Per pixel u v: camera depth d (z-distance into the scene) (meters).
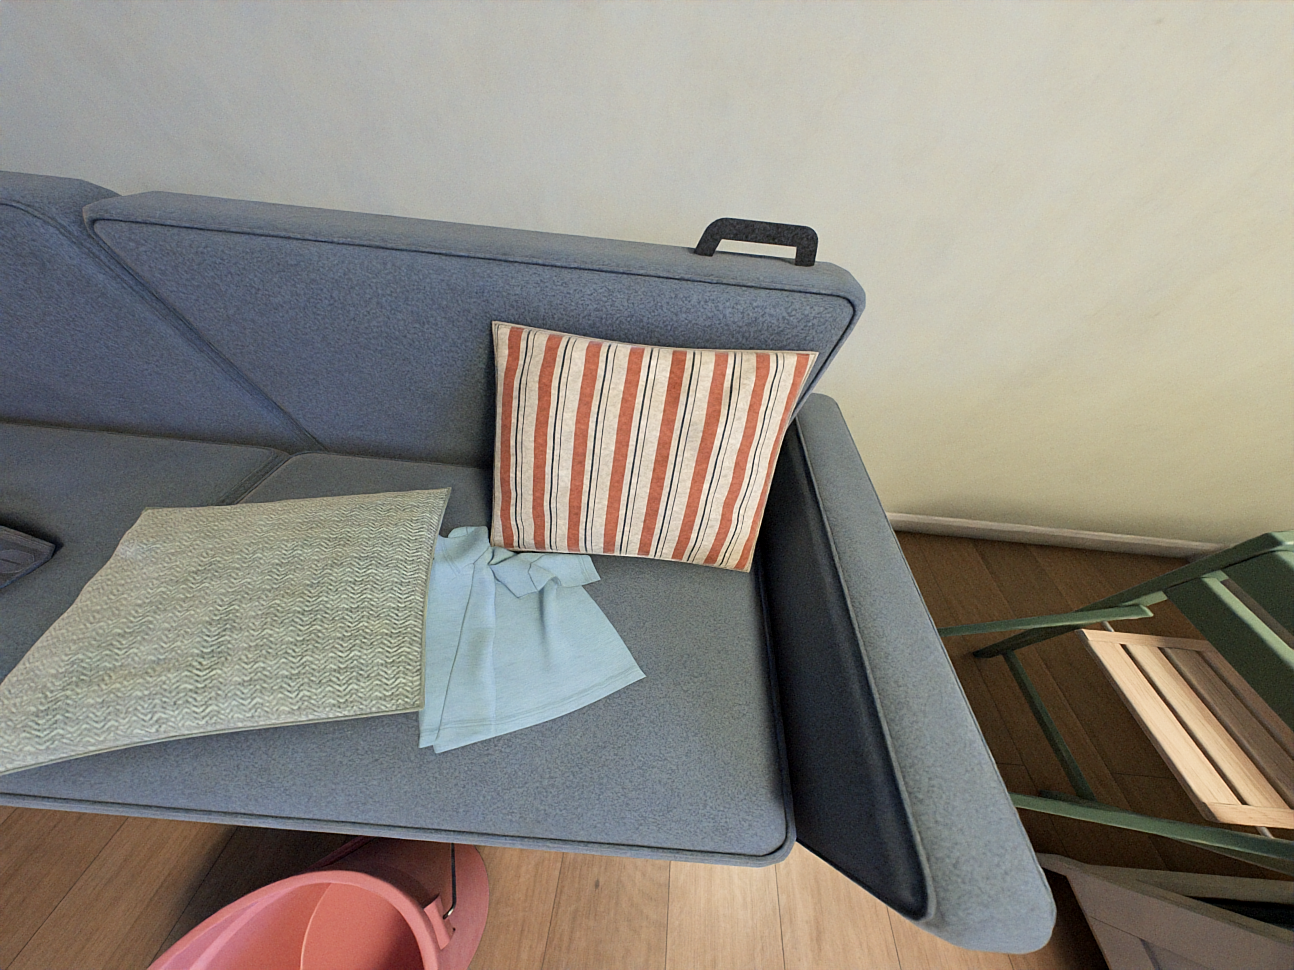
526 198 0.509
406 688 0.389
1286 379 0.658
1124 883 0.586
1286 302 0.549
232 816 0.366
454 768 0.390
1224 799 0.435
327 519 0.484
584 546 0.528
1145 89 0.383
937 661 0.373
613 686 0.455
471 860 0.610
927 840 0.285
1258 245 0.491
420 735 0.400
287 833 0.651
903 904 0.286
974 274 0.549
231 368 0.599
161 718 0.346
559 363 0.435
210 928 0.400
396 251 0.410
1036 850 0.712
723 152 0.451
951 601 1.072
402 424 0.663
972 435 0.841
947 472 0.966
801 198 0.485
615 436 0.441
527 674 0.451
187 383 0.607
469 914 0.530
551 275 0.415
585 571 0.562
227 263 0.426
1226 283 0.533
